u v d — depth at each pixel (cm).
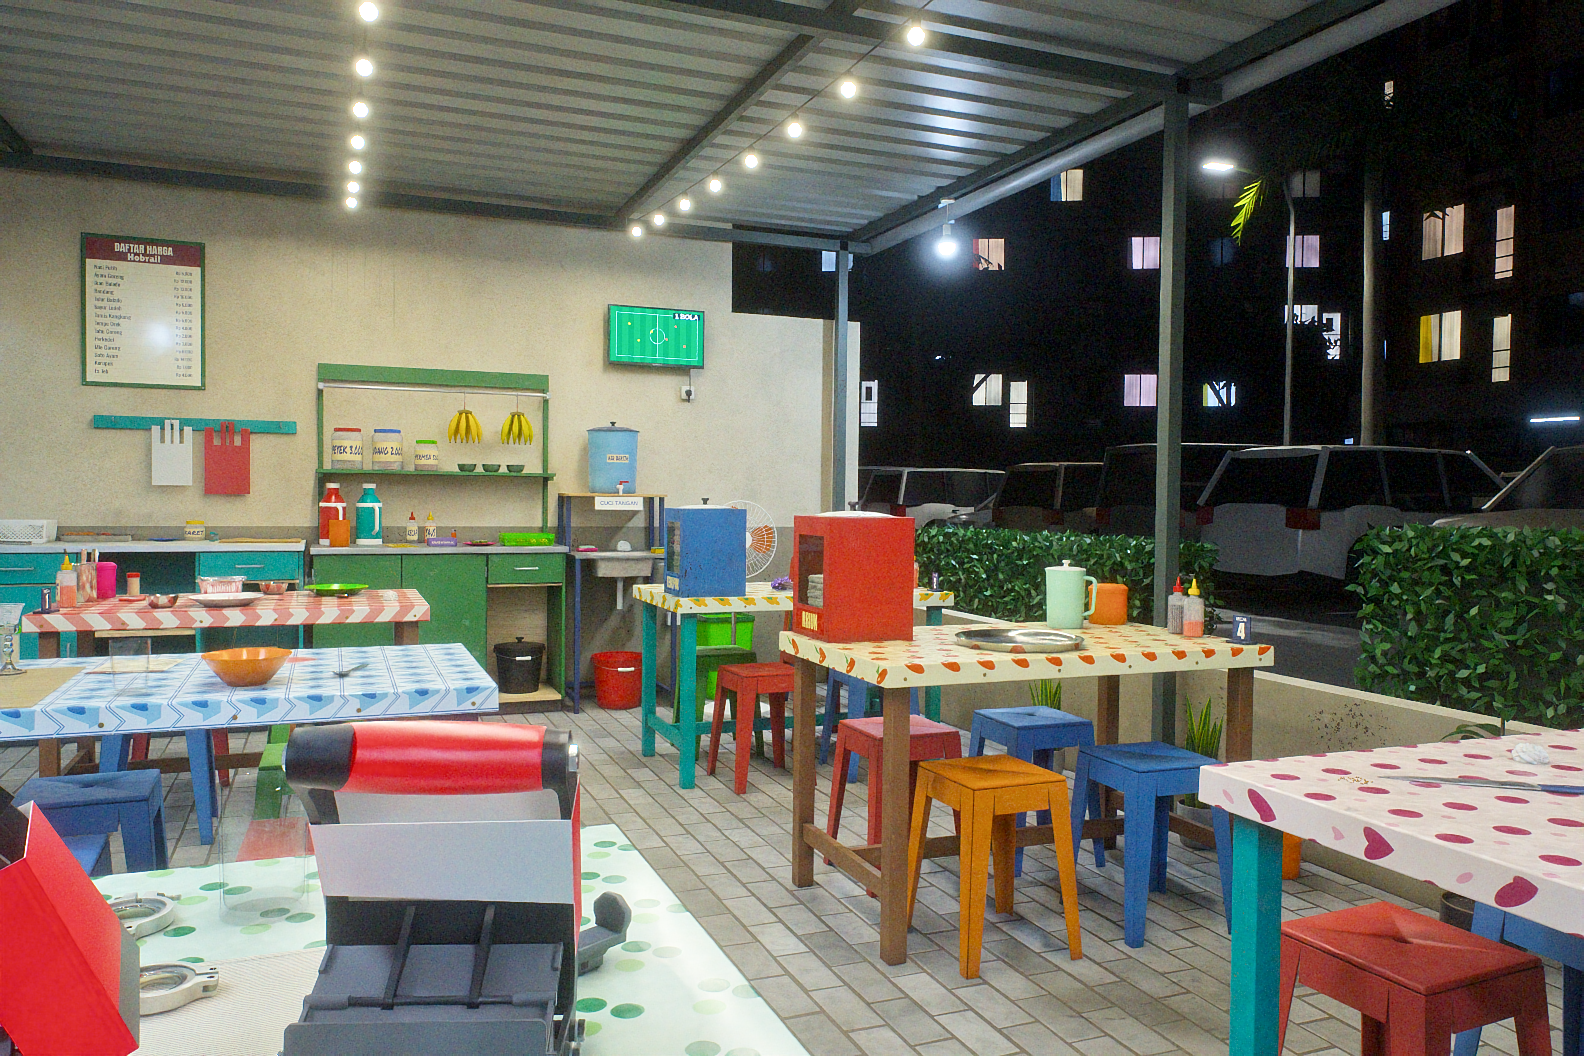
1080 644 302.9
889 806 276.4
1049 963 280.4
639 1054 82.0
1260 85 400.8
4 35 396.5
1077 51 397.4
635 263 641.5
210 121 489.6
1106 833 337.4
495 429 615.0
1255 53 382.2
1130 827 293.8
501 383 612.2
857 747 338.2
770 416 674.9
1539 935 195.2
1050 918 309.7
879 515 317.9
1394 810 149.3
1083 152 487.1
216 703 216.4
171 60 417.1
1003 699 524.5
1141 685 435.4
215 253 561.8
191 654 274.7
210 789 393.8
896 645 306.6
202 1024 85.3
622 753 499.0
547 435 622.4
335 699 224.3
